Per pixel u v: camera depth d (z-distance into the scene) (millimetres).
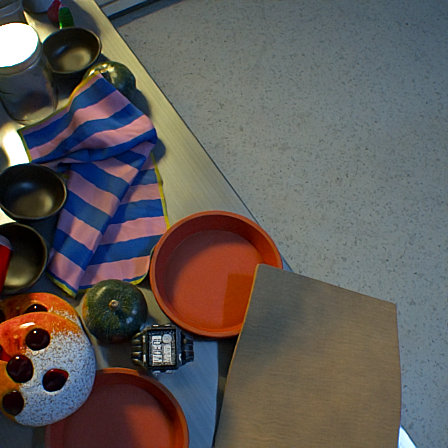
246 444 553
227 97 1824
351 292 638
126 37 1900
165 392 541
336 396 579
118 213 647
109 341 561
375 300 648
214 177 680
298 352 589
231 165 1720
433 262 1642
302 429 564
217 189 674
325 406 575
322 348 596
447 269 1636
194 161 687
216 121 1781
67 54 733
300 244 1632
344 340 606
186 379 581
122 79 672
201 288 614
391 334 632
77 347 509
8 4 630
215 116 1789
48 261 610
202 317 601
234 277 622
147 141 681
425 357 1520
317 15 2017
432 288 1607
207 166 686
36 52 583
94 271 619
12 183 630
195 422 563
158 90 727
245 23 1968
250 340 571
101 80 652
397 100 1882
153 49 1885
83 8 780
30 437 541
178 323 570
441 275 1627
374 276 1609
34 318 511
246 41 1932
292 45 1942
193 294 610
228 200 669
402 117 1853
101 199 641
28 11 772
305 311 600
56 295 605
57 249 611
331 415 572
